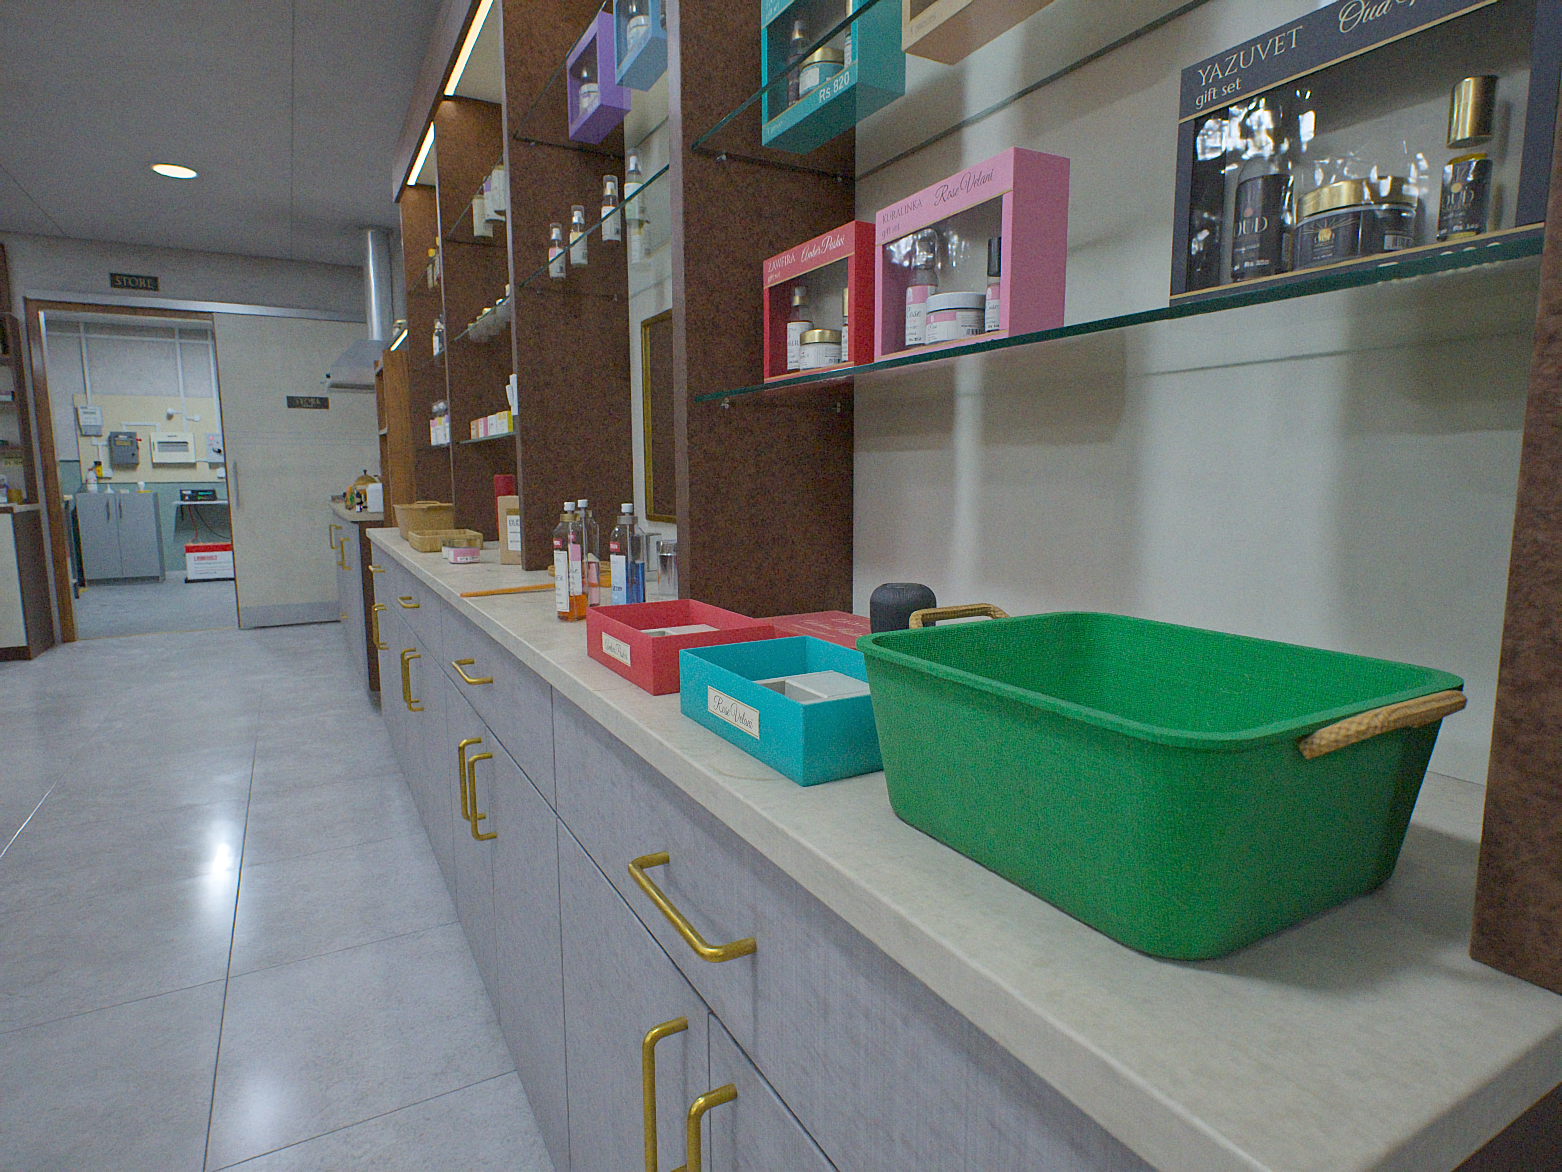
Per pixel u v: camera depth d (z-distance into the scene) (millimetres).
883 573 1171
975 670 593
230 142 3849
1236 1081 305
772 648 814
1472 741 591
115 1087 1522
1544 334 343
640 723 745
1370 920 413
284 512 6051
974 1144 409
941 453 1050
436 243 3368
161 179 4327
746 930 614
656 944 787
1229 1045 324
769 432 1143
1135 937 382
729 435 1115
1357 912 421
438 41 2279
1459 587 591
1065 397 878
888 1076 469
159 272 5608
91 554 8257
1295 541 686
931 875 462
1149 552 804
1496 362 565
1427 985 361
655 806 761
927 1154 442
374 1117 1447
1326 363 657
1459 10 432
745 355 1113
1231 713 543
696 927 696
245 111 3521
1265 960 380
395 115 3569
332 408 6126
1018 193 701
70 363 8339
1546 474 346
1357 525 645
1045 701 396
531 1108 1466
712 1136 696
